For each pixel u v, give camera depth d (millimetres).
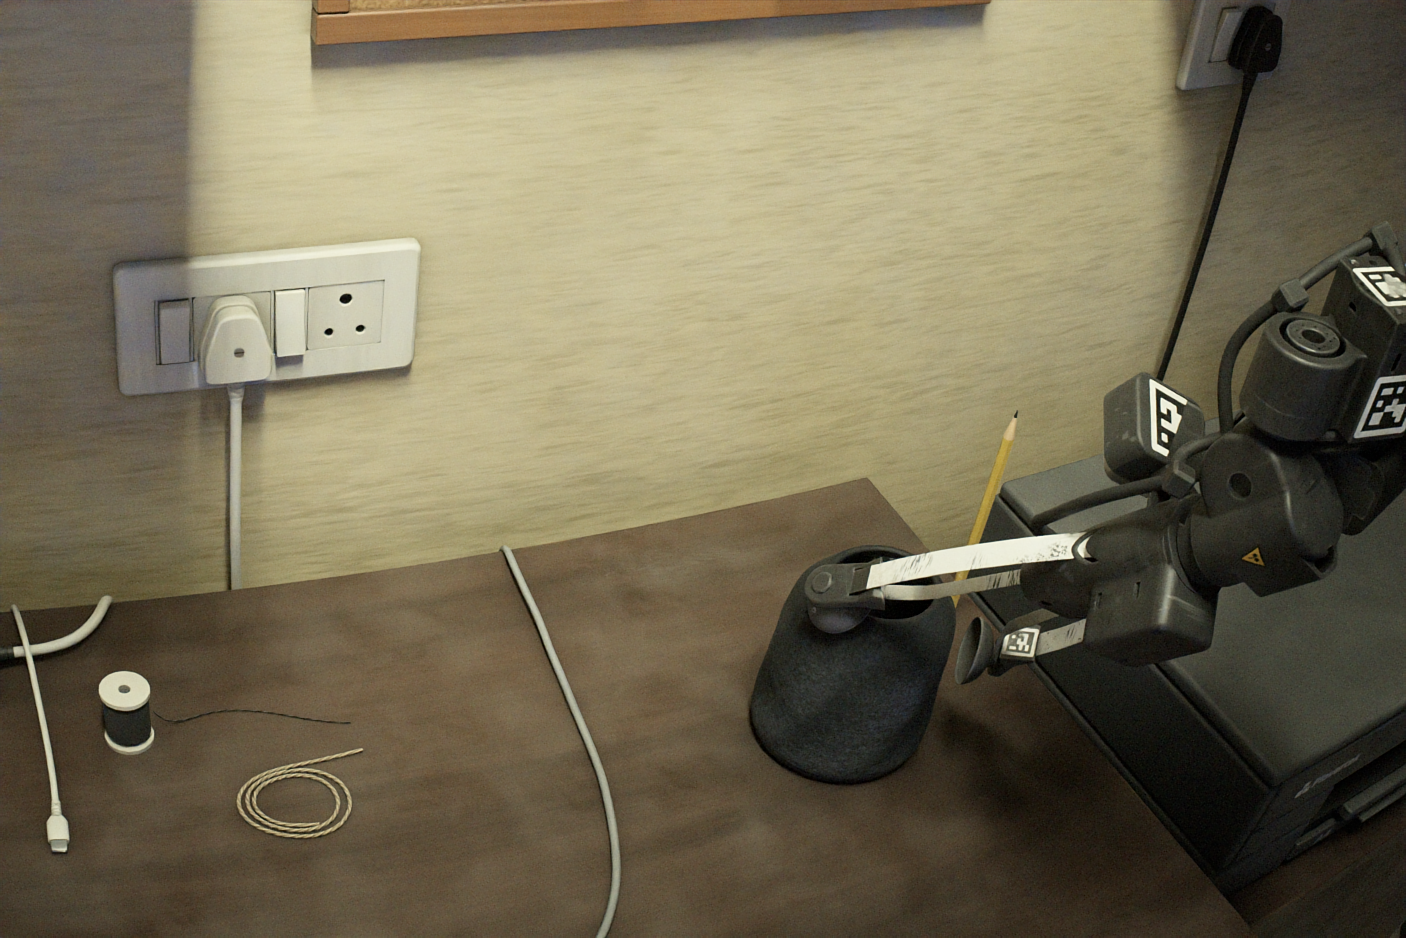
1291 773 711
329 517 953
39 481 874
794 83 938
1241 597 861
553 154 900
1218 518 557
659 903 683
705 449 1036
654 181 931
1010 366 1114
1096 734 873
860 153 978
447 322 922
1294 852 787
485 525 998
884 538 974
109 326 849
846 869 703
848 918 670
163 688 807
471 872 699
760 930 665
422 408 942
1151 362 1182
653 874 702
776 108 941
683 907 681
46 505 882
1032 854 704
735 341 1005
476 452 970
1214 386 1234
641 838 727
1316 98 1133
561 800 751
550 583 923
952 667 854
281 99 831
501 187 897
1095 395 1170
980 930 656
